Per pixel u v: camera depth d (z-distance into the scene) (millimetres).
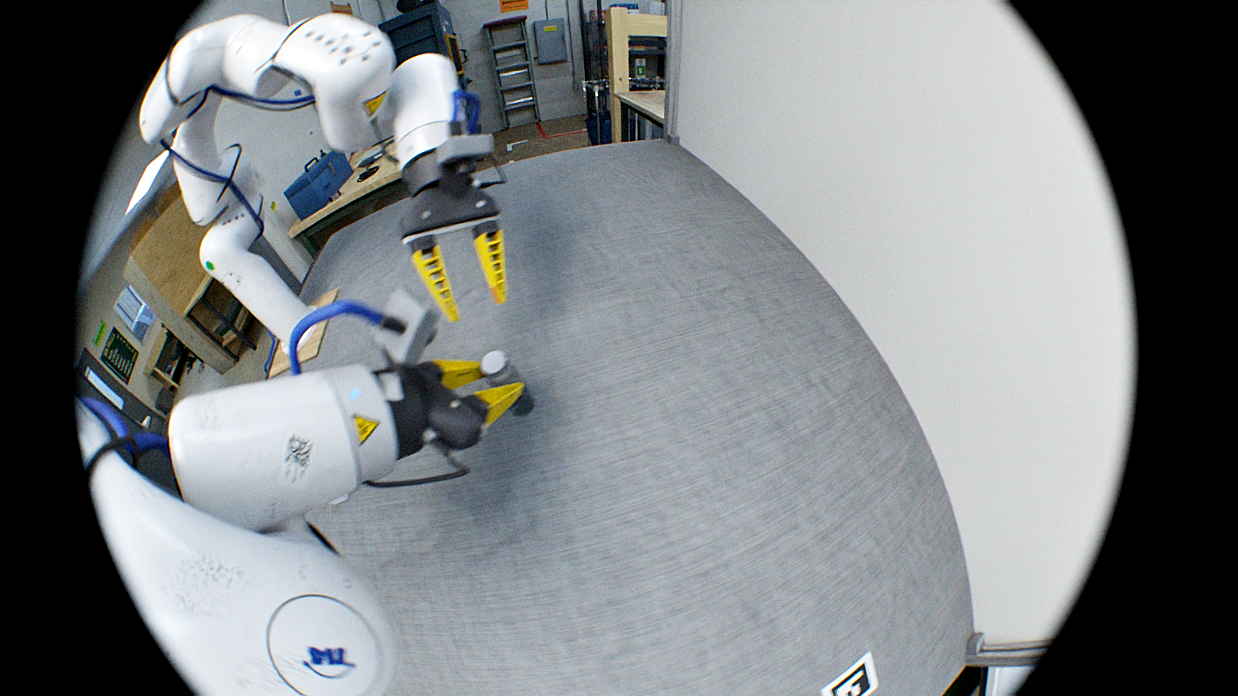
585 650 205
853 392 335
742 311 417
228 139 314
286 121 629
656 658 196
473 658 192
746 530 263
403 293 158
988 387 168
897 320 317
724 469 302
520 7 1965
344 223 1278
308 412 100
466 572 249
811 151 370
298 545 54
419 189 215
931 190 195
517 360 389
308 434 96
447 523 278
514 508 289
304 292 532
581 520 282
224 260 212
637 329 407
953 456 224
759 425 325
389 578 234
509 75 2720
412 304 153
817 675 149
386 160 991
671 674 184
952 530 192
